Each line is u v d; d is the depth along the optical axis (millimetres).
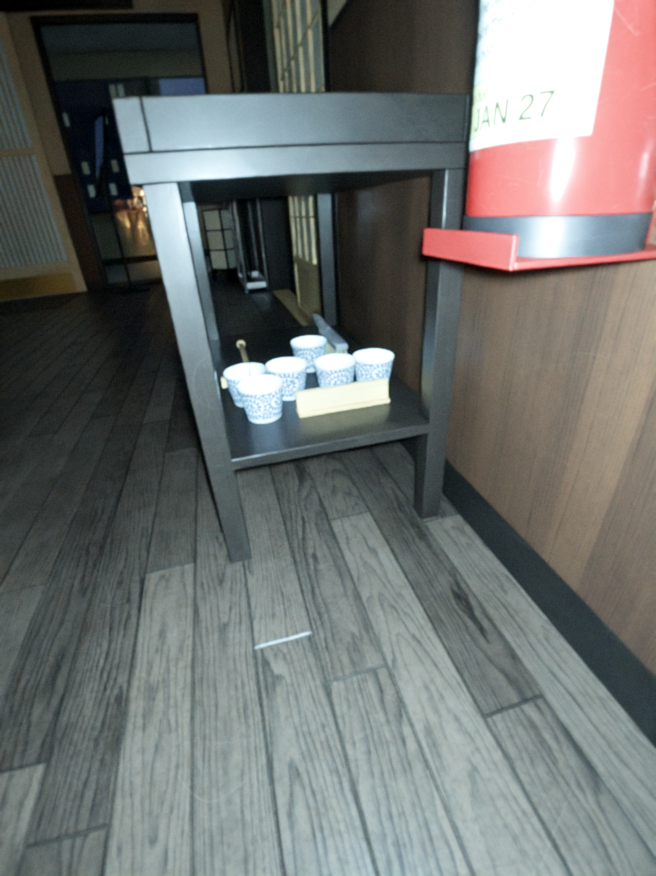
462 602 638
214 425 603
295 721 500
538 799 414
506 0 263
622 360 414
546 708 493
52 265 3666
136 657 586
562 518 539
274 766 458
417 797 424
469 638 584
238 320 2398
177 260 490
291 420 745
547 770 436
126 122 414
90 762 468
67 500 934
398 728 486
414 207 778
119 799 435
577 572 527
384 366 811
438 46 607
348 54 941
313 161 476
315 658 572
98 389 1550
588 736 462
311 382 900
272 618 633
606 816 396
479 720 487
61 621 645
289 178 527
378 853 386
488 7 280
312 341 991
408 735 479
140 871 381
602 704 491
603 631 498
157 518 861
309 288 2046
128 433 1213
